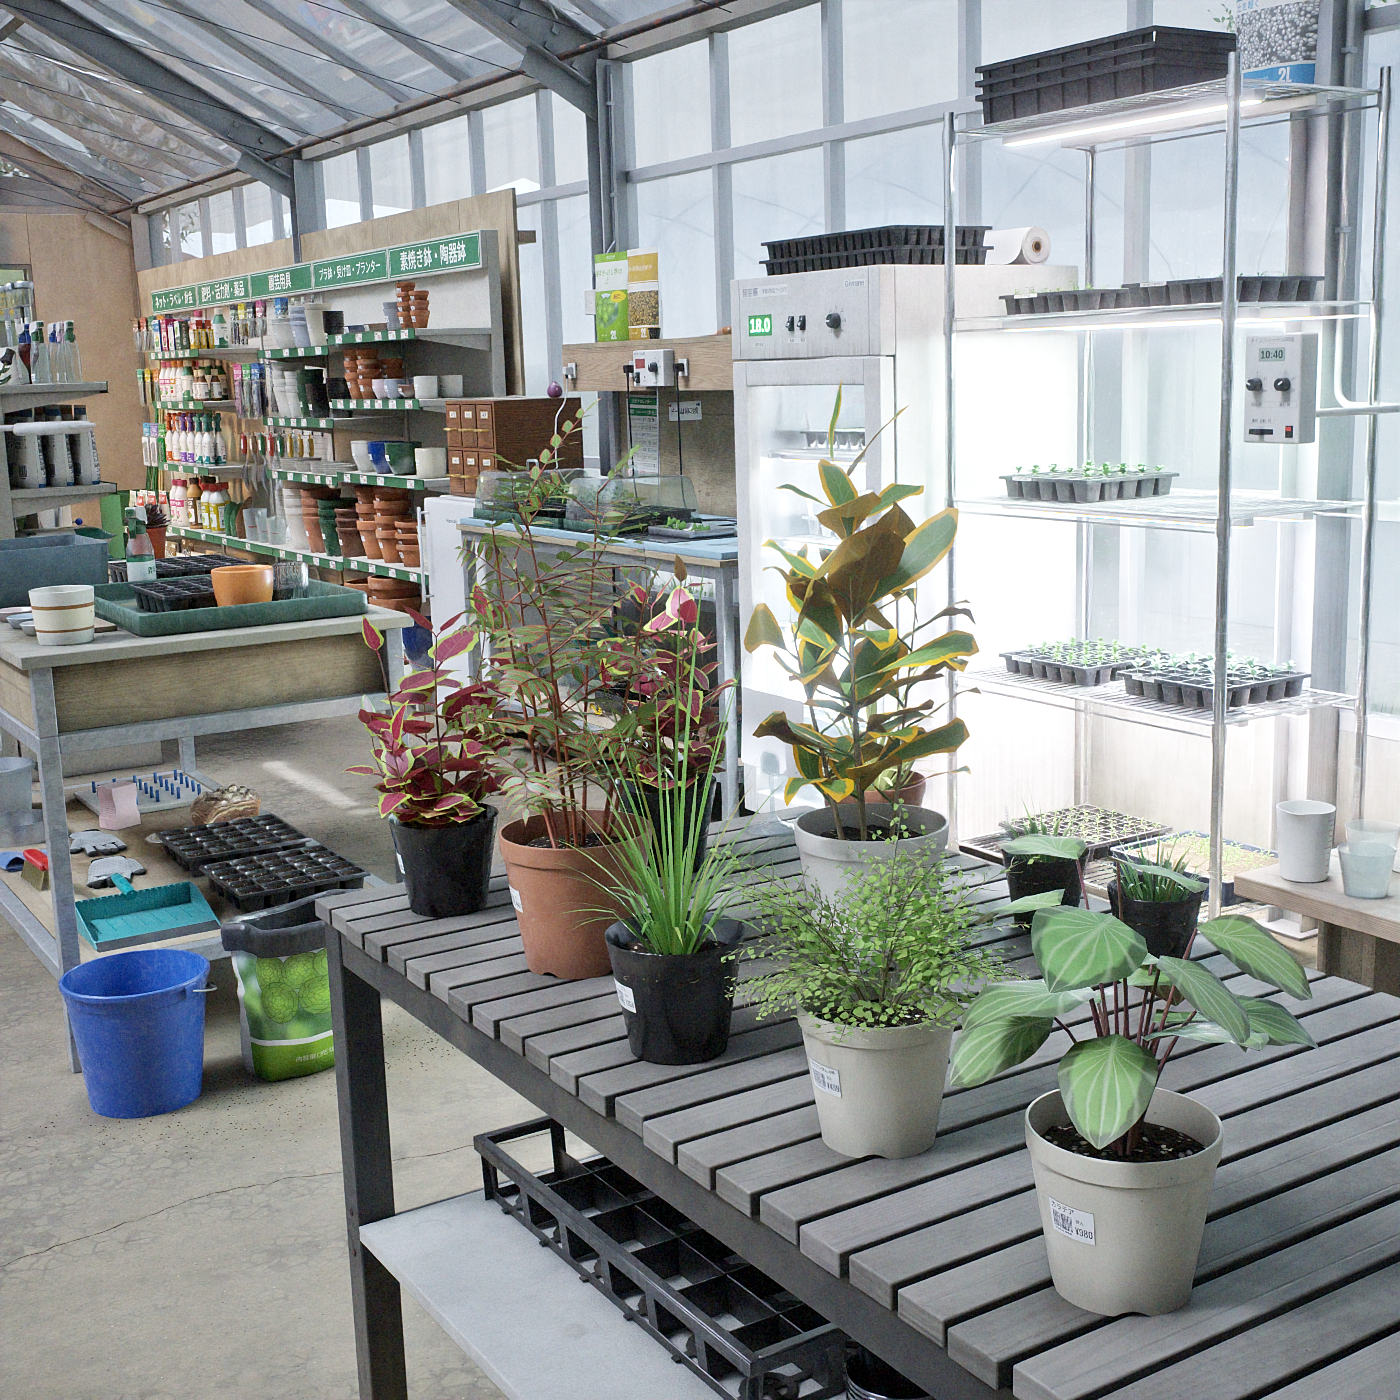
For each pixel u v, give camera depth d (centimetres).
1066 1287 109.1
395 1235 198.6
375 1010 198.7
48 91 955.8
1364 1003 156.9
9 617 354.4
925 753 165.2
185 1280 254.9
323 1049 328.0
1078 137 392.2
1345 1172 125.0
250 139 837.6
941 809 419.4
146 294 1086.1
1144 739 434.3
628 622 176.4
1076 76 356.6
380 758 189.9
